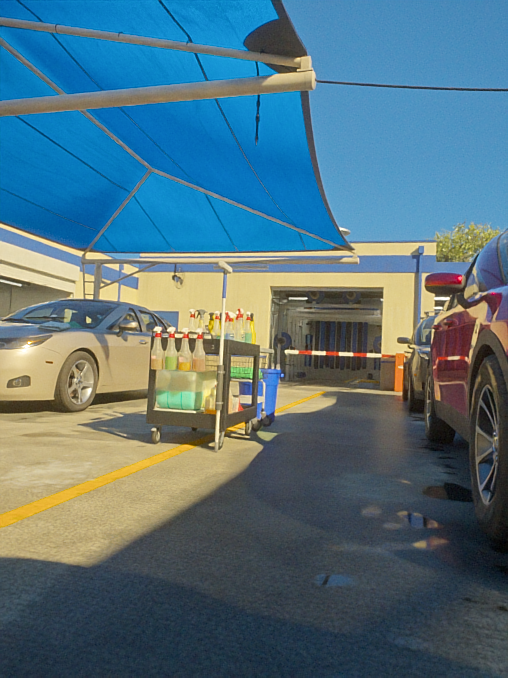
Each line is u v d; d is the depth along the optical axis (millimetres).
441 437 4413
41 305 7199
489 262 2788
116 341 6299
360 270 14552
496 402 1821
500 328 1856
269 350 4885
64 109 4225
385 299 14358
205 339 3625
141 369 6974
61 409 5398
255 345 4309
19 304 20376
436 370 4150
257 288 15293
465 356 2709
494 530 1830
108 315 6374
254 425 4665
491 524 1845
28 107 4265
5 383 4836
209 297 15651
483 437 2249
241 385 5431
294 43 3654
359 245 14626
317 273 14875
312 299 17156
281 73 4094
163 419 3667
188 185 8282
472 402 2307
